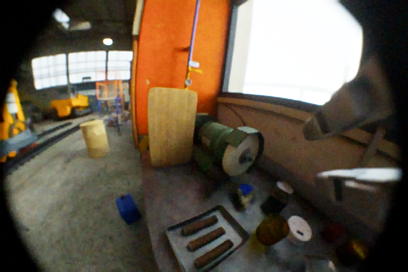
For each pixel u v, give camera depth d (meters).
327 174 0.056
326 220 0.238
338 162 0.260
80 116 6.427
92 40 5.480
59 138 2.060
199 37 0.594
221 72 0.843
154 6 0.335
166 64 0.614
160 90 0.357
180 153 0.536
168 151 0.498
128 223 0.819
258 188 0.443
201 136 0.529
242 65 0.899
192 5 0.415
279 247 0.195
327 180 0.052
